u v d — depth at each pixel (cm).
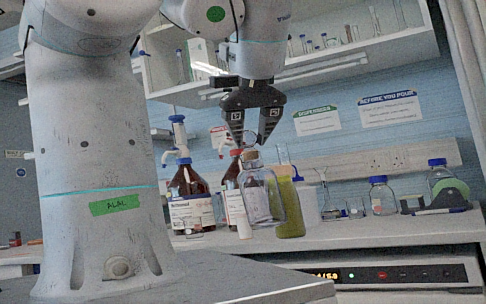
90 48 46.7
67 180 43.4
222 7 66.8
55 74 46.4
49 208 44.0
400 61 148.7
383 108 156.4
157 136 173.5
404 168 146.0
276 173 96.9
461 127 145.0
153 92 160.2
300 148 169.4
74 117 44.2
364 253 97.1
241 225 103.7
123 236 43.1
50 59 48.1
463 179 143.8
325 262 91.7
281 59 76.0
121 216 43.5
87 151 43.7
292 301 34.7
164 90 158.1
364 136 158.8
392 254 91.8
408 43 129.3
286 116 172.7
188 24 66.9
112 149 44.6
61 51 48.1
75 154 43.6
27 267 131.9
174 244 111.3
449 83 147.3
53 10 40.8
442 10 111.5
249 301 33.6
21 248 163.3
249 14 70.0
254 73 75.5
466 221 89.7
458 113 145.6
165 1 74.6
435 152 143.0
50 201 44.0
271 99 83.1
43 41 47.4
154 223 46.1
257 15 69.7
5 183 312.9
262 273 42.7
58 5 39.6
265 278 40.1
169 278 43.5
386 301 85.4
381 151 149.6
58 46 47.1
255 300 33.7
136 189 45.2
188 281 43.0
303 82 162.9
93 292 40.0
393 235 81.7
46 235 44.3
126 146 45.6
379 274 85.8
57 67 47.6
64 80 45.2
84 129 44.1
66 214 42.9
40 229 329.9
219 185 178.0
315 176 160.4
